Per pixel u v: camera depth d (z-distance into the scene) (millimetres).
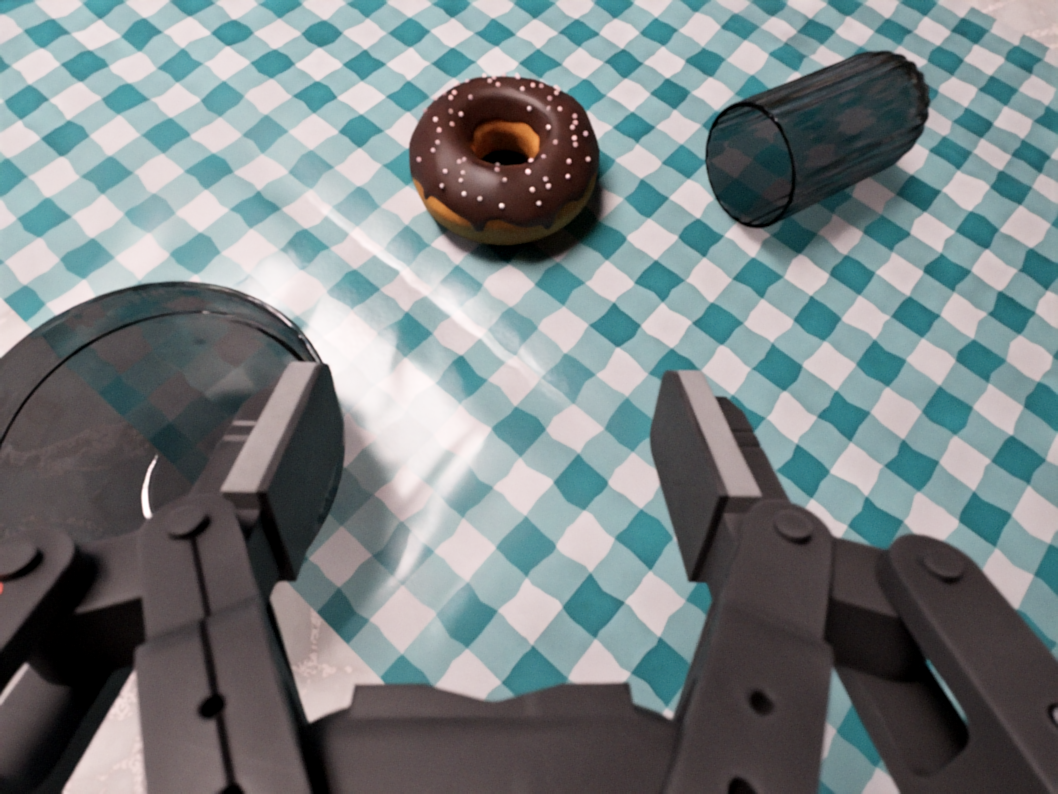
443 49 373
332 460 118
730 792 54
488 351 298
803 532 80
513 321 303
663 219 333
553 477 273
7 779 70
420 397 285
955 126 368
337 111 350
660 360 299
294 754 52
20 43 356
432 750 58
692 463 100
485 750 58
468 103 305
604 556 261
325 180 331
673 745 60
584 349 299
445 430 280
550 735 60
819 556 78
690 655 248
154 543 75
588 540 264
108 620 75
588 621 252
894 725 80
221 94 350
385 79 363
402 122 350
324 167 334
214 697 56
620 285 315
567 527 265
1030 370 308
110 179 325
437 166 289
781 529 80
